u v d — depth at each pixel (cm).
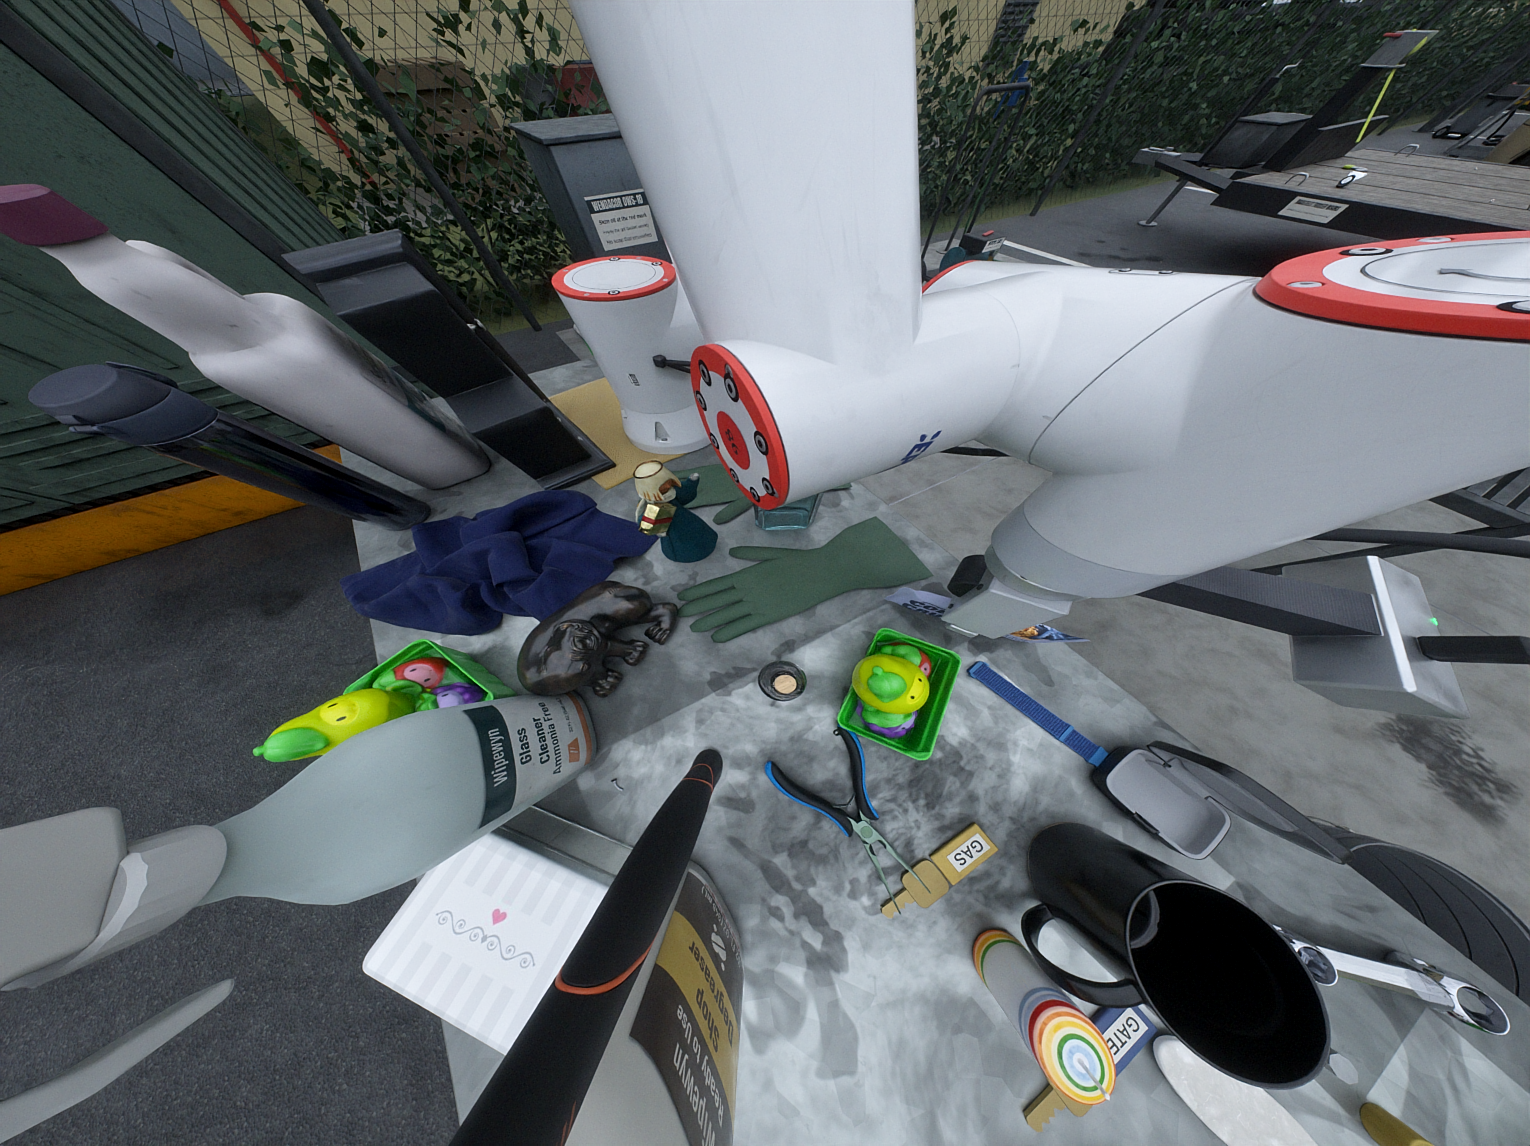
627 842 24.8
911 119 7.2
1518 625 113.0
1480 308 5.6
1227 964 18.8
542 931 19.2
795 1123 18.5
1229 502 9.3
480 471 43.9
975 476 151.7
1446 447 6.6
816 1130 18.4
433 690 26.5
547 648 25.9
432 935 19.2
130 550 133.2
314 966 76.6
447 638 33.1
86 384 21.2
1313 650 13.6
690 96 6.5
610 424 49.6
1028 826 25.0
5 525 112.5
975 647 31.9
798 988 21.1
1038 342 11.0
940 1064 19.5
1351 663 12.6
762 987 21.1
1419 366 6.0
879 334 9.0
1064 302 10.8
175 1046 71.0
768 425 9.2
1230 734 97.7
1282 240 288.2
